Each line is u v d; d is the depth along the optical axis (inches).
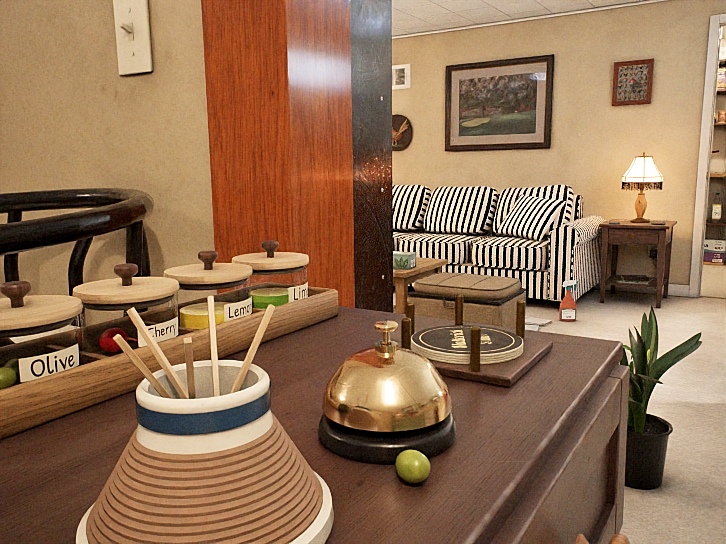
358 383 14.35
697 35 182.35
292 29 31.10
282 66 31.03
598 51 196.26
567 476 15.28
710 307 178.48
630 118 194.17
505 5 189.57
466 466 13.87
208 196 35.66
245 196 33.46
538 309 178.19
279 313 24.36
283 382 19.39
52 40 40.78
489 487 12.97
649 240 176.69
